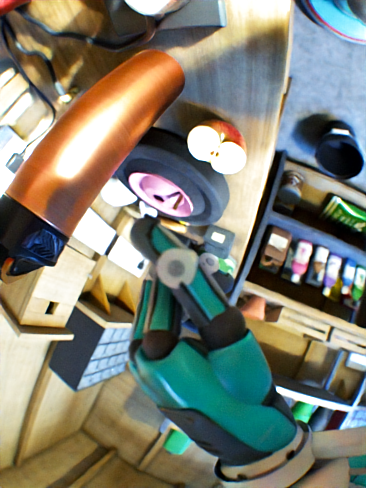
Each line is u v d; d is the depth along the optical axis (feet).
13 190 0.360
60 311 1.425
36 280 1.152
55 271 1.271
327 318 2.572
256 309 3.049
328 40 1.364
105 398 3.949
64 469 2.034
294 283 3.715
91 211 2.029
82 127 0.413
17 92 0.833
